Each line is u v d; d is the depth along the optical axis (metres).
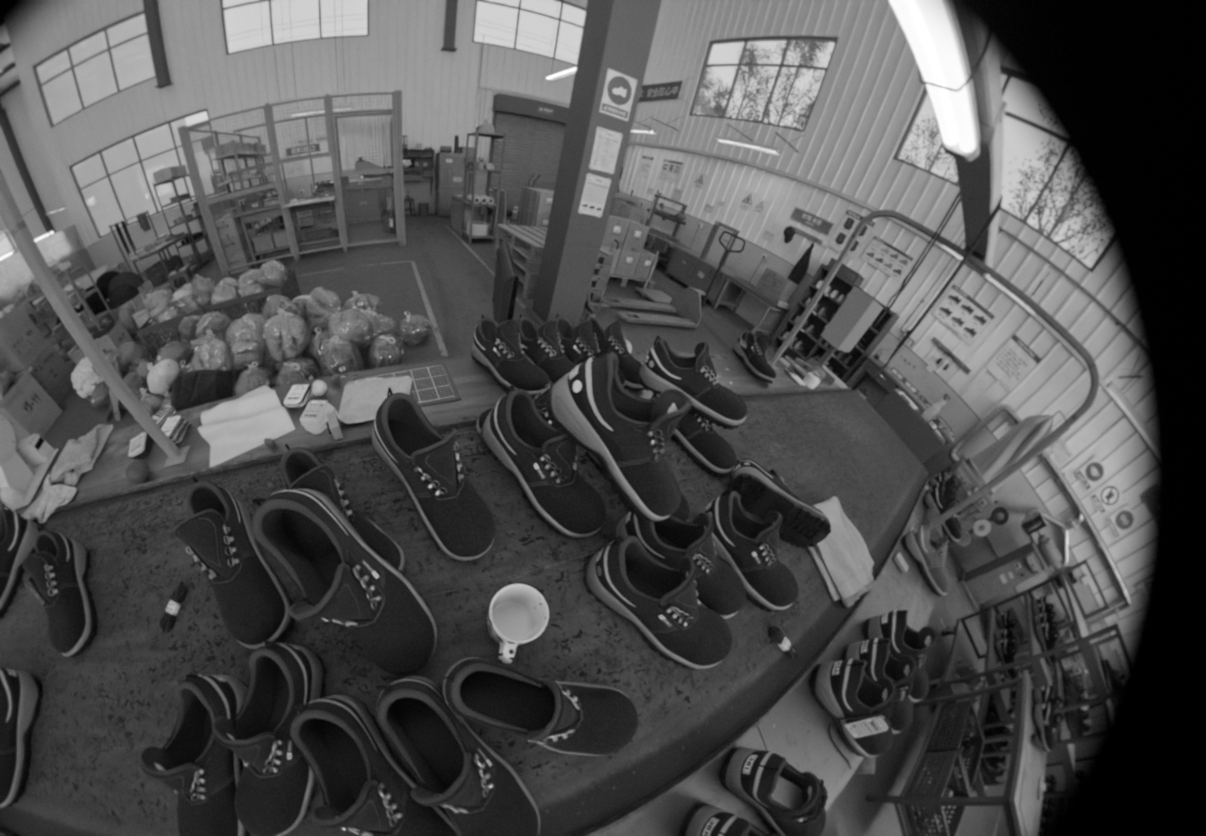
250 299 2.126
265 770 0.243
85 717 0.225
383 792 0.240
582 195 1.719
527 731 0.293
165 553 0.450
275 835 0.206
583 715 0.333
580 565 0.545
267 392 0.708
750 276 3.733
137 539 0.451
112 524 0.455
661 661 0.444
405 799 0.259
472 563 0.531
